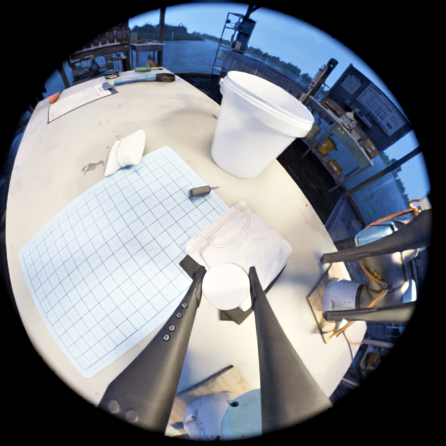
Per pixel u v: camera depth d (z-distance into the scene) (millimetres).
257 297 67
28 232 150
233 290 77
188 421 95
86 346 127
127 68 1523
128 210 231
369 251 51
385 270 129
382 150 1144
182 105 395
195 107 406
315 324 241
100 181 233
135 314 176
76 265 171
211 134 363
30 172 182
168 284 208
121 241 210
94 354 126
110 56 1027
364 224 2015
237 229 264
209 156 327
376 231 152
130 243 213
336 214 1822
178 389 140
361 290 190
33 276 130
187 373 157
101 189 228
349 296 206
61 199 197
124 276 192
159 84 438
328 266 309
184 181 281
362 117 1125
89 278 172
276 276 244
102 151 259
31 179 179
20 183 164
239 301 74
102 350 134
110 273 187
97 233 201
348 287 223
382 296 123
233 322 211
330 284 269
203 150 330
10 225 131
